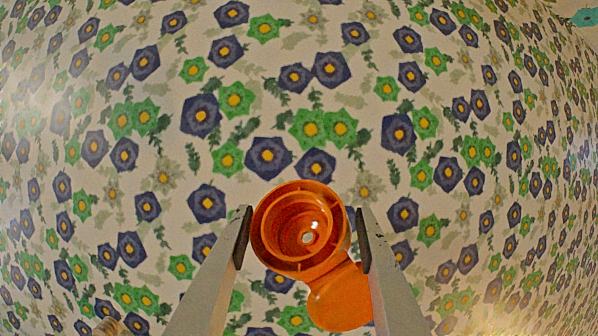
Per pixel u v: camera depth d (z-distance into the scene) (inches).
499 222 8.42
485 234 8.32
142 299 6.71
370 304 4.34
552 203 9.06
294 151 7.20
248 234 4.40
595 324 12.14
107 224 6.47
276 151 7.13
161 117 6.62
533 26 8.63
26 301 5.75
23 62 5.37
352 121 7.39
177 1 6.42
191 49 6.63
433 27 7.67
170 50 6.53
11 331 5.48
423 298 8.04
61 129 6.01
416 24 7.57
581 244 10.01
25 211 5.78
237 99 6.91
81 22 5.82
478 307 8.53
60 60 5.78
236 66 6.86
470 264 8.28
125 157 6.49
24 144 5.67
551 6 8.64
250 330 7.24
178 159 6.75
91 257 6.38
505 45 8.25
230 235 3.96
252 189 7.09
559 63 9.04
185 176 6.81
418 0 7.56
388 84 7.50
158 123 6.61
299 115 7.17
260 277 7.22
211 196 6.94
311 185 4.66
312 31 7.10
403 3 7.48
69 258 6.21
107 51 6.15
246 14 6.79
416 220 7.82
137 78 6.42
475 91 8.00
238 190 7.03
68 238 6.20
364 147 7.47
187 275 6.91
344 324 4.35
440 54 7.74
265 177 7.12
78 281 6.29
